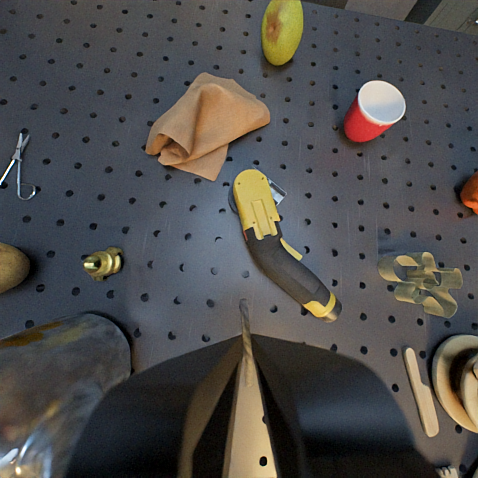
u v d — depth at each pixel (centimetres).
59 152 24.8
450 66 33.8
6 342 13.6
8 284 18.6
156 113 27.1
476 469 21.2
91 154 25.1
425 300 24.2
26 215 23.0
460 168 29.8
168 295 22.6
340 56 32.1
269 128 28.2
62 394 12.7
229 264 23.9
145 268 23.0
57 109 26.0
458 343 23.1
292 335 22.9
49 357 13.5
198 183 26.9
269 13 24.3
